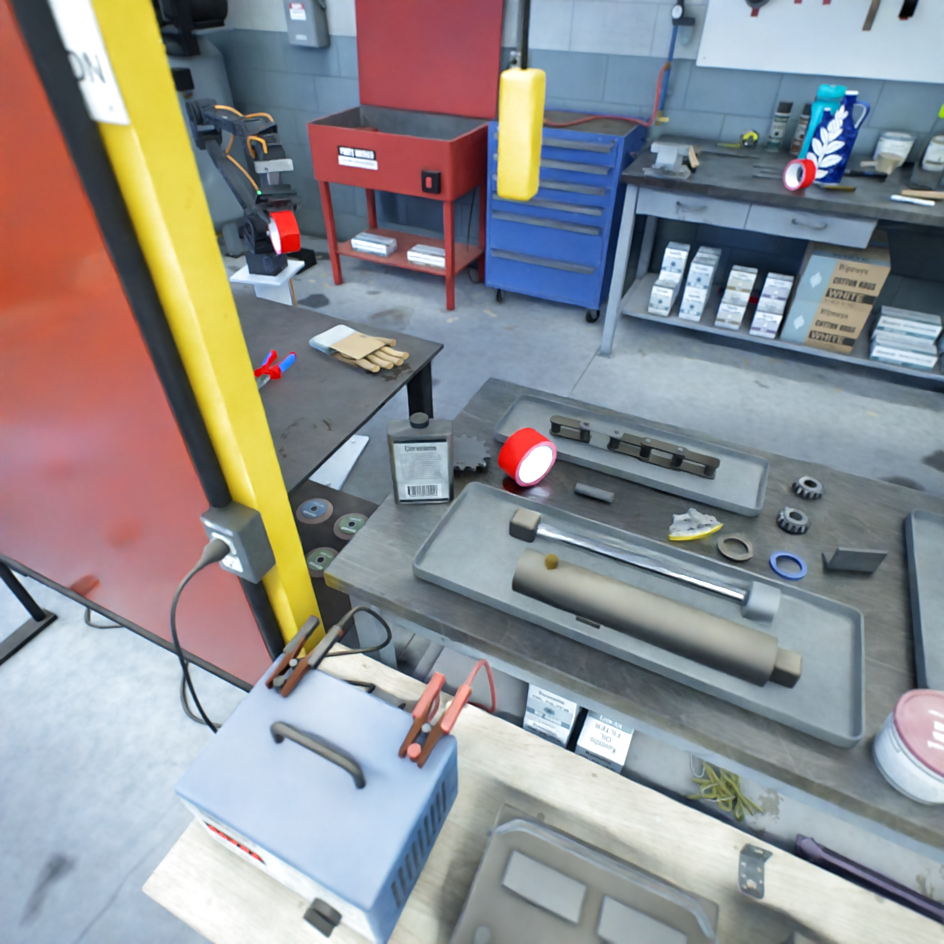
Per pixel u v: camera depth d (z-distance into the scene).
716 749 0.843
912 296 2.984
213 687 1.736
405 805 0.743
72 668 1.780
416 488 1.143
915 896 1.165
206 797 0.749
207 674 1.767
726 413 2.765
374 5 3.224
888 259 2.566
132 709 1.686
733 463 1.261
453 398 2.845
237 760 0.783
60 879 1.379
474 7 3.024
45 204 0.646
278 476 0.888
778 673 0.848
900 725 0.750
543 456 1.220
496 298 3.563
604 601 0.914
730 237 3.187
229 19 3.693
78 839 1.441
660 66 2.877
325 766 0.778
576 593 0.928
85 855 1.416
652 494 1.195
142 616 1.392
